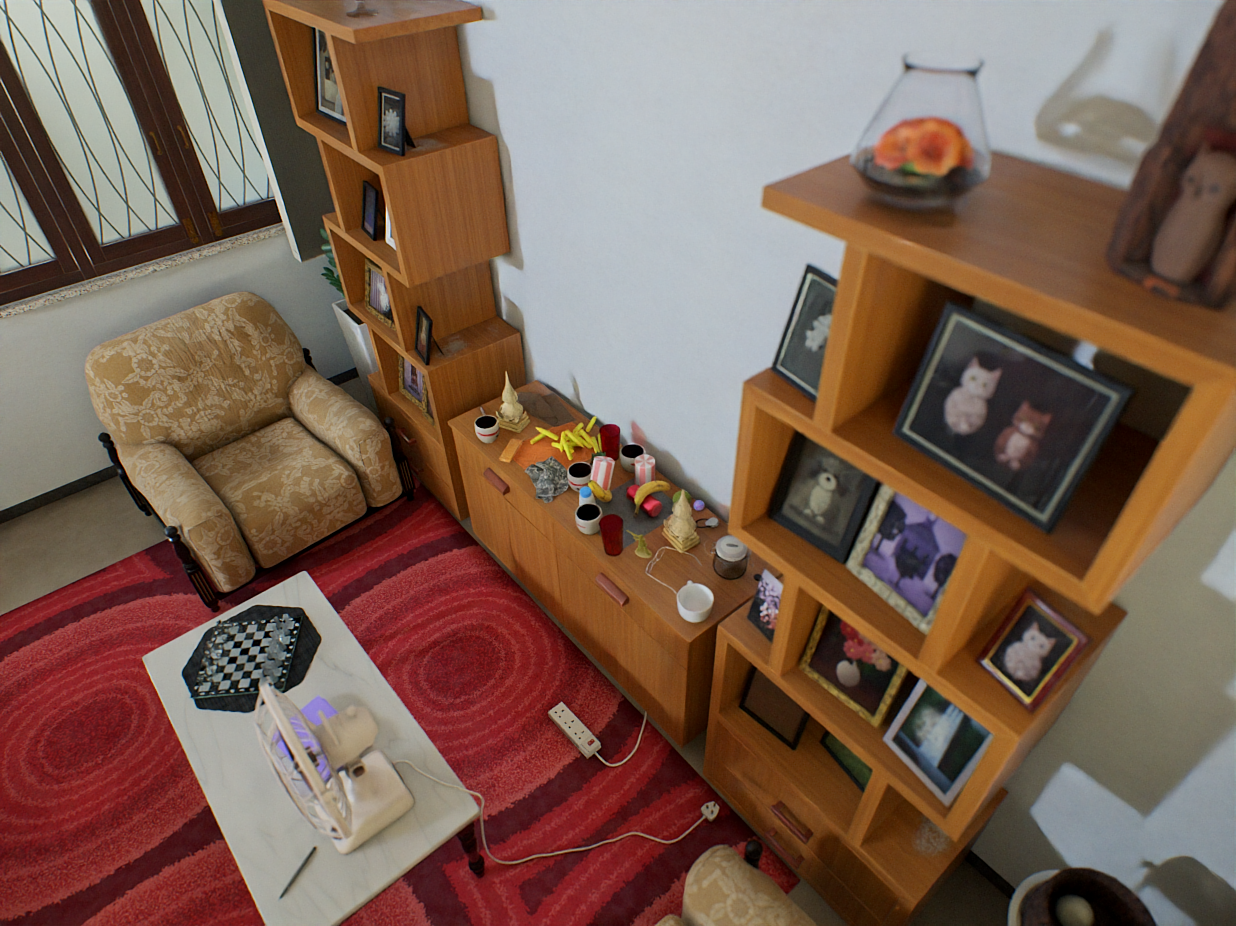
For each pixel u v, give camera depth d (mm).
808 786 2100
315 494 3160
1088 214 1165
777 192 1247
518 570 3137
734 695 2281
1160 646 1554
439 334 3110
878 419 1423
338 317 3830
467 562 3332
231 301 3420
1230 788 1568
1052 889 1719
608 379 2793
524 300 3027
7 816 2517
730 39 1723
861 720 1819
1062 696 1525
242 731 2252
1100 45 1186
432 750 2200
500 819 2494
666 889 2326
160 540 3464
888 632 1536
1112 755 1768
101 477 3753
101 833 2473
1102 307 957
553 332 2958
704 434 2476
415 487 3582
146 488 3085
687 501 2389
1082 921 1635
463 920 2270
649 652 2465
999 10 1275
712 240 2055
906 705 1709
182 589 3240
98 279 3328
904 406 1352
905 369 1475
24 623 3115
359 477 3327
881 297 1270
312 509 3166
